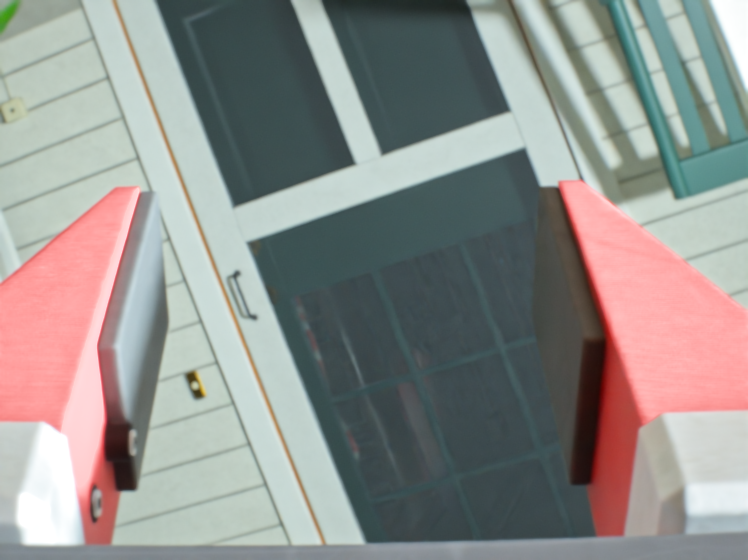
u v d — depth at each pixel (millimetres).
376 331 3466
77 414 114
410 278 3434
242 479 3575
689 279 130
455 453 3455
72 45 3554
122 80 3518
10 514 95
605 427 125
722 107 2947
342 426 3511
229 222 3511
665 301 126
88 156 3575
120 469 131
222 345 3533
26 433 102
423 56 3479
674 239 3282
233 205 3528
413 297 3438
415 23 3366
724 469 97
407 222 3528
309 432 3524
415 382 3572
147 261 142
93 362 122
